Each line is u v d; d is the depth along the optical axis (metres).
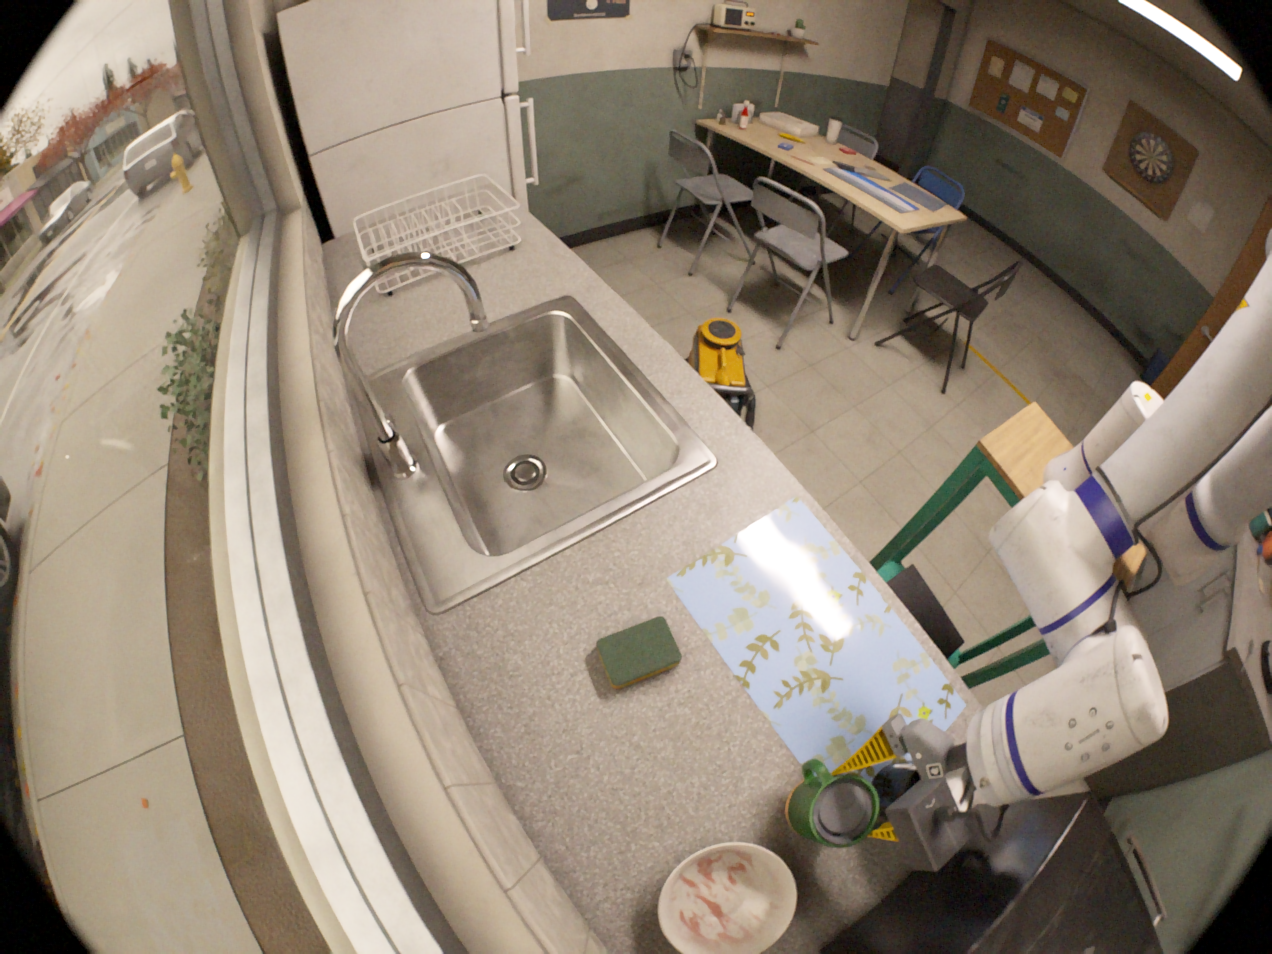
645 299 2.507
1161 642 0.965
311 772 0.297
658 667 0.569
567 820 0.481
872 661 0.603
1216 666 0.584
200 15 0.402
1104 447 0.599
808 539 0.713
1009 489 0.771
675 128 2.486
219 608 0.407
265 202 0.885
